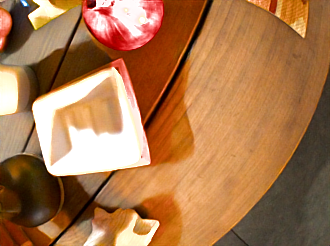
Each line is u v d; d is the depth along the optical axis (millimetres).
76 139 236
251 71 126
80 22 253
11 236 347
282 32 94
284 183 419
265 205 476
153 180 200
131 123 168
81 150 234
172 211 183
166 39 183
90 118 223
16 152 359
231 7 130
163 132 192
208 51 155
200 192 163
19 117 347
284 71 99
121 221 200
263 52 114
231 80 141
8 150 376
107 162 185
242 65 132
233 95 141
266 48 111
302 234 253
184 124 177
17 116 350
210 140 158
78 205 271
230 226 134
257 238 466
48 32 291
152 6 144
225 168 146
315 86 71
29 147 334
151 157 202
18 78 283
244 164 132
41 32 301
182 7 166
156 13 147
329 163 216
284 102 101
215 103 154
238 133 138
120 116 201
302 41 77
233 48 136
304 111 83
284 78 100
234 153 140
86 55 251
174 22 175
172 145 186
